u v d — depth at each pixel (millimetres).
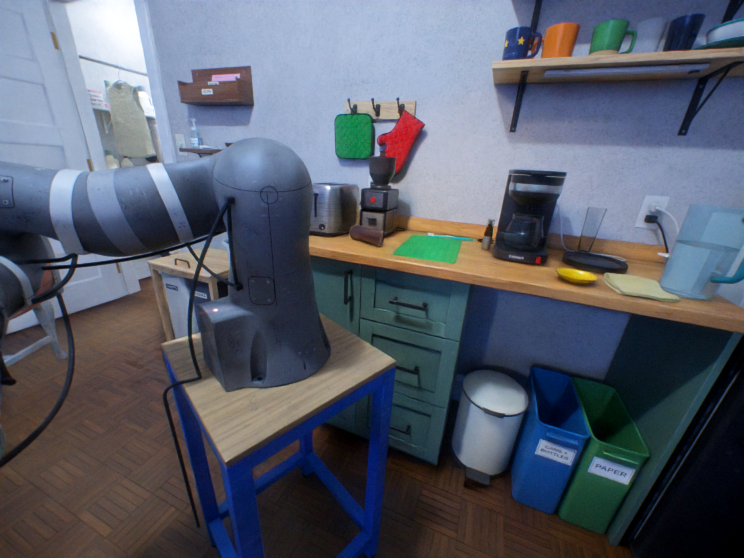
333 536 1005
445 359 1004
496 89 1128
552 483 1057
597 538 1044
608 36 855
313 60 1342
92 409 1437
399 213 1425
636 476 957
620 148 1051
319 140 1455
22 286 392
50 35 1872
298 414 520
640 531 968
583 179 1118
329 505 1095
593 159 1088
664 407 892
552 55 929
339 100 1357
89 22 2712
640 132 1018
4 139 1780
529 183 890
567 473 1023
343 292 1080
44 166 1964
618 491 975
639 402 1019
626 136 1034
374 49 1237
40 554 917
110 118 2984
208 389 564
